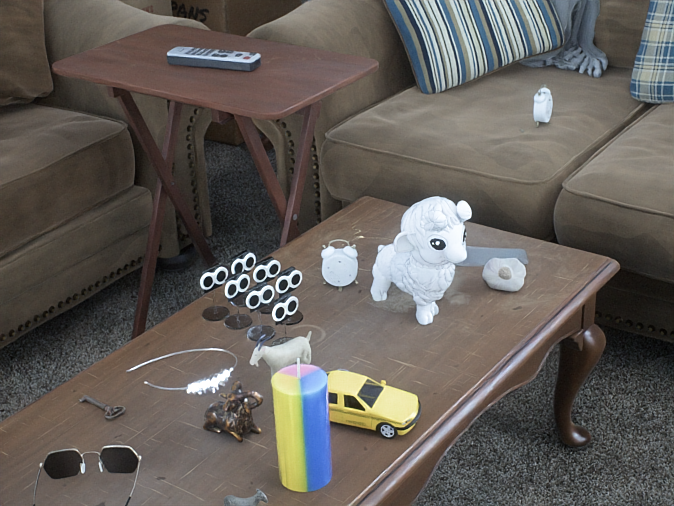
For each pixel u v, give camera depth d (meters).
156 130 2.571
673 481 2.029
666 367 2.354
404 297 1.876
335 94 2.515
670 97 2.478
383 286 1.853
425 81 2.586
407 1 2.590
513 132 2.359
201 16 3.422
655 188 2.100
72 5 2.676
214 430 1.558
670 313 2.237
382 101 2.635
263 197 3.212
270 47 2.297
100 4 2.675
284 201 2.244
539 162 2.224
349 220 2.151
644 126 2.383
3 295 2.326
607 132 2.395
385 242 2.062
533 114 2.456
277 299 1.710
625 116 2.488
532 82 2.636
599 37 2.661
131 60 2.258
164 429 1.572
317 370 1.415
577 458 2.099
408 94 2.624
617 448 2.119
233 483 1.460
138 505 1.429
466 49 2.563
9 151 2.397
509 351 1.715
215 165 3.439
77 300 2.504
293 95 2.029
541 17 2.589
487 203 2.233
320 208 2.646
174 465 1.499
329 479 1.453
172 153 2.439
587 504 1.986
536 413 2.232
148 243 2.459
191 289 2.741
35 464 1.514
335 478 1.461
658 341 2.448
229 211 3.137
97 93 2.618
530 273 1.933
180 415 1.601
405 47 2.623
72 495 1.453
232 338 1.782
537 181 2.190
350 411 1.533
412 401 1.551
